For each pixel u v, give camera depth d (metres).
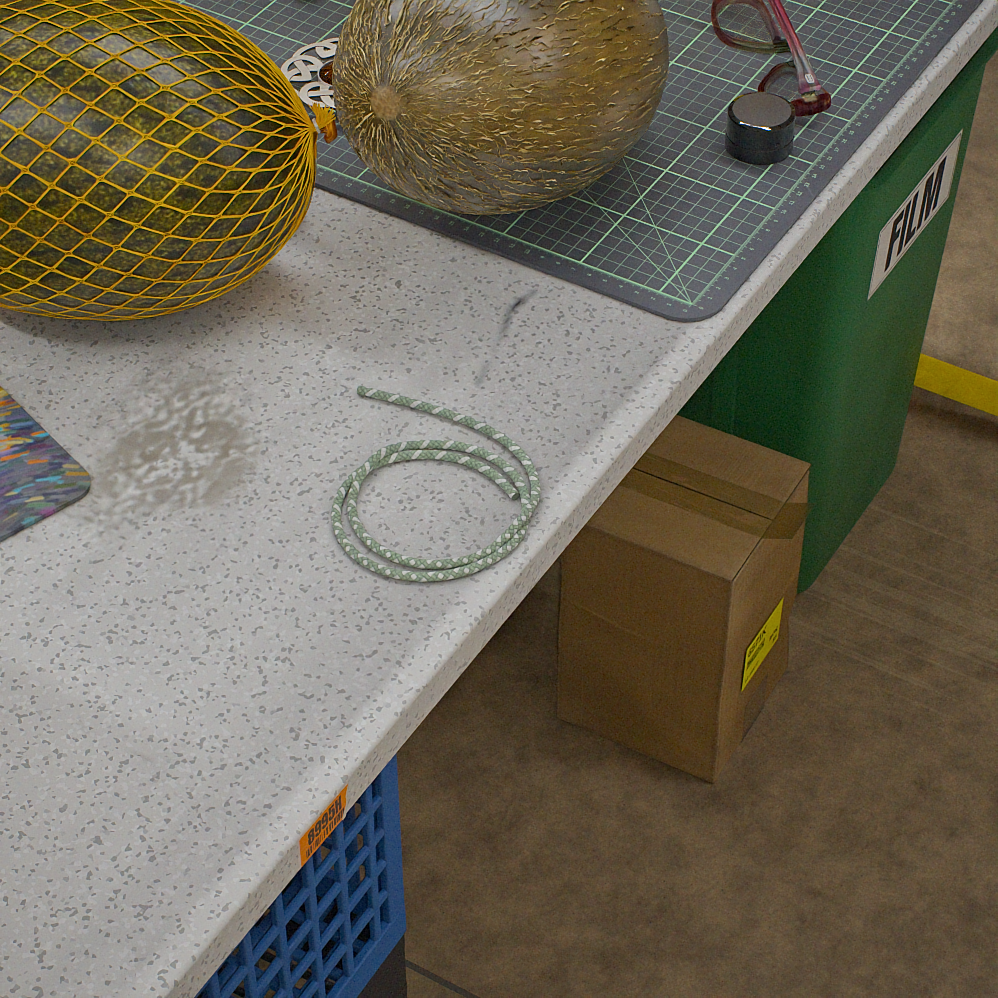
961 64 1.492
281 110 1.212
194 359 1.262
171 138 1.169
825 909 1.978
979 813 2.051
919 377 2.461
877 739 2.111
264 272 1.315
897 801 2.060
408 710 1.090
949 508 2.322
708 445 2.010
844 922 1.969
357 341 1.272
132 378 1.251
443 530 1.169
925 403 2.433
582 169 1.270
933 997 1.916
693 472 1.986
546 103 1.217
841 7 1.501
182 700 1.089
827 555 2.248
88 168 1.163
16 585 1.142
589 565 1.973
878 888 1.994
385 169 1.240
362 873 2.006
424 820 2.047
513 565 1.151
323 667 1.104
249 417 1.229
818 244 1.919
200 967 0.995
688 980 1.928
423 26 1.200
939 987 1.923
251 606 1.132
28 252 1.184
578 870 2.008
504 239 1.331
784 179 1.371
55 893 1.011
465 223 1.341
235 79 1.193
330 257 1.324
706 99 1.429
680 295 1.295
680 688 2.014
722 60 1.459
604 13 1.245
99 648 1.113
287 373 1.254
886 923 1.968
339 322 1.284
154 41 1.182
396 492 1.188
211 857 1.025
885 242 1.974
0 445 1.209
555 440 1.215
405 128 1.207
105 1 1.203
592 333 1.277
